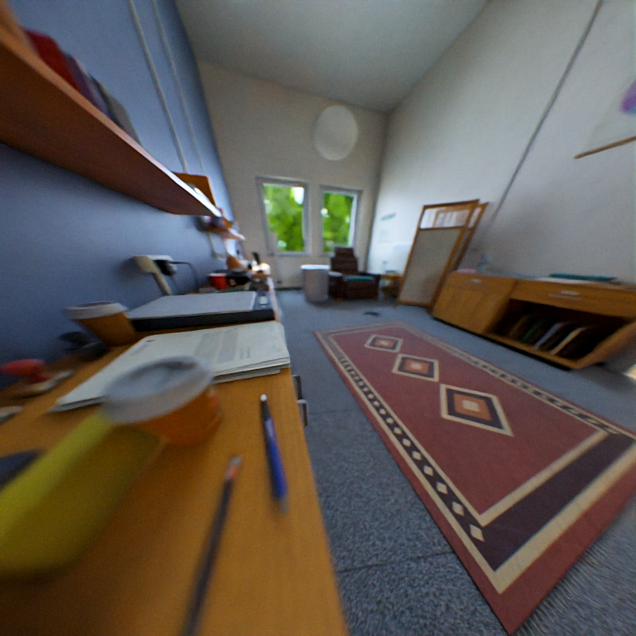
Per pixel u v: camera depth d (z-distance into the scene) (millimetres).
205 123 1947
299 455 176
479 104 1711
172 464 167
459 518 535
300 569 112
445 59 1922
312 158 2819
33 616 97
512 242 1647
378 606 402
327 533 505
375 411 895
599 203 1196
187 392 143
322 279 2791
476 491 596
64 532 109
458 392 1027
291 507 140
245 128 2428
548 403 959
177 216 901
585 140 1208
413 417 865
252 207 2936
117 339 363
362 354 1403
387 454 707
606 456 707
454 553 474
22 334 286
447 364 1290
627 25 1022
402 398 978
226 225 1334
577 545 487
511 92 1498
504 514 544
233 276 1016
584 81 1176
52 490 106
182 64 1451
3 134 279
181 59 1447
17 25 190
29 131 271
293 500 144
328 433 787
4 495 102
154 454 175
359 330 1845
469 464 673
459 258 2083
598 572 449
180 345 356
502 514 544
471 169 1860
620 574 446
